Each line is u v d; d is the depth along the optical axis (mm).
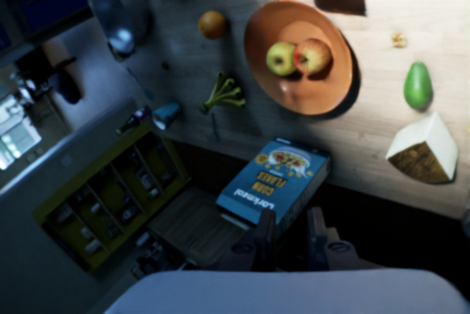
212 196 3967
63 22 2746
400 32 467
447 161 487
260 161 832
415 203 691
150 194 3847
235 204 733
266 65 707
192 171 3967
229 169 3243
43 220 2709
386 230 2168
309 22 579
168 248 3518
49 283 3124
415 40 465
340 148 761
